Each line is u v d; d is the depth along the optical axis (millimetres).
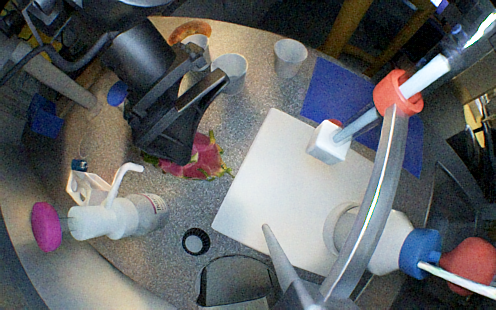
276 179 273
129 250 277
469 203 274
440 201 380
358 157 278
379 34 1449
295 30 1405
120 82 242
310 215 265
